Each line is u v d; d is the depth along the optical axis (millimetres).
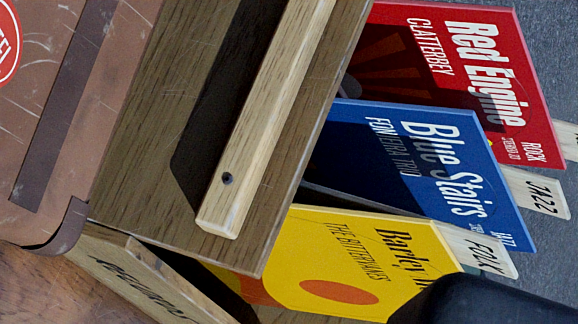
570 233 5028
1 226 825
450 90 1155
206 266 1209
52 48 807
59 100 825
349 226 996
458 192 1135
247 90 1007
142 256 1015
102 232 1001
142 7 884
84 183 877
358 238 1020
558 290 5103
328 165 1143
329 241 1045
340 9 1008
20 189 813
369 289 1158
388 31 1072
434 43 1074
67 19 813
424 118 997
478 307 114
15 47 773
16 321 1117
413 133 1030
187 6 1049
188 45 1036
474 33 1041
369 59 1132
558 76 4281
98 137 878
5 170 797
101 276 1179
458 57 1089
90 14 831
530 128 1194
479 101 1163
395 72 1145
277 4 1026
